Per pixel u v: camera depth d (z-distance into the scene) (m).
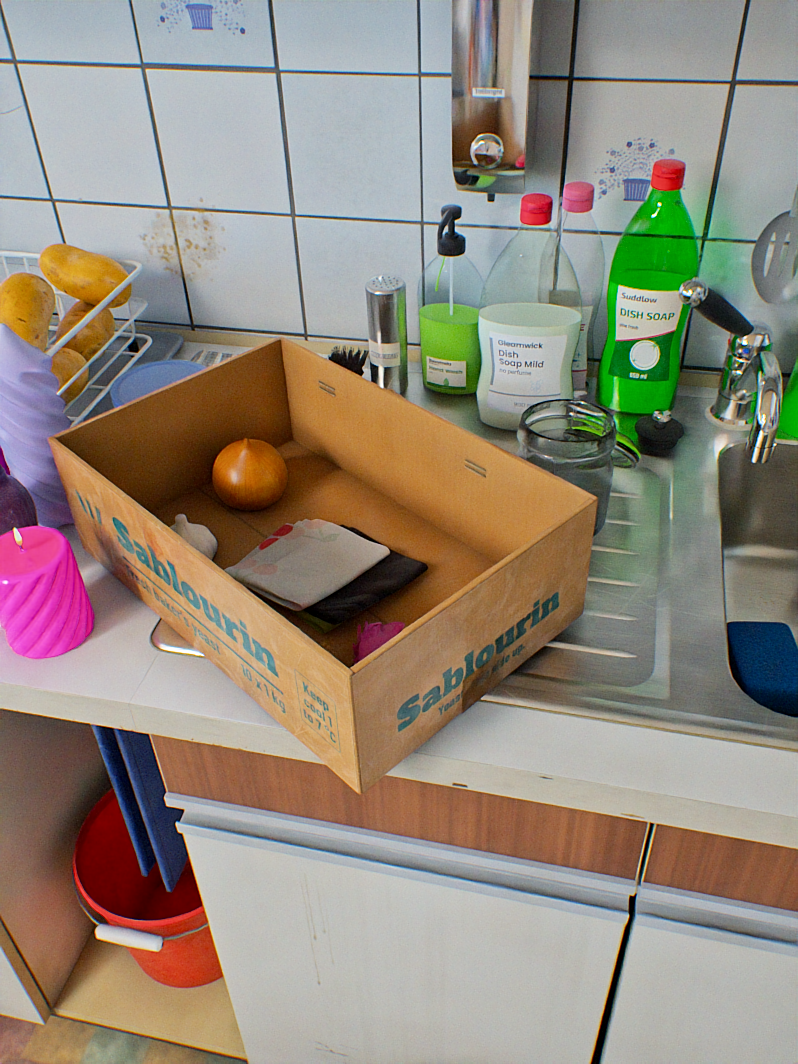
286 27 0.981
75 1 1.014
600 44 0.925
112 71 1.051
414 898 0.885
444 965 0.953
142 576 0.811
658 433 1.003
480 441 0.803
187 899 1.445
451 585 0.844
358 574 0.836
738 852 0.731
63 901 1.321
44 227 1.195
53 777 1.254
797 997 0.839
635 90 0.943
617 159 0.987
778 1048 0.902
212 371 0.916
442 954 0.940
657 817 0.693
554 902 0.824
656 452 1.006
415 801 0.787
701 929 0.798
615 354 1.027
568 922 0.850
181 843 1.158
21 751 1.172
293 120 1.039
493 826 0.784
